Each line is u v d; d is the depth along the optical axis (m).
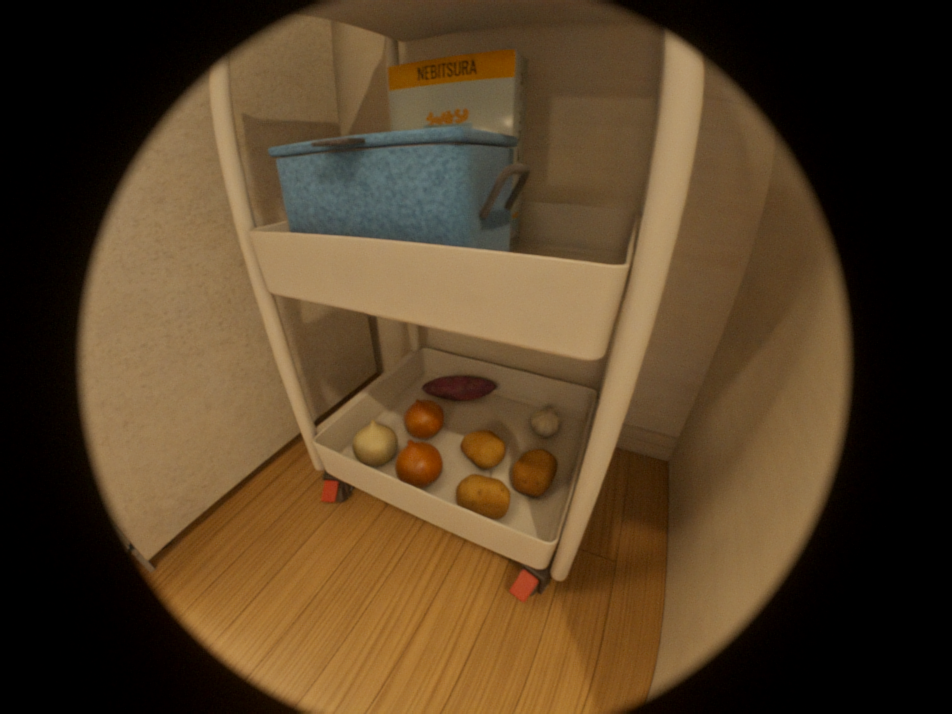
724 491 0.357
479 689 0.349
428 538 0.525
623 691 0.332
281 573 0.467
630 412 0.647
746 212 0.416
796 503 0.212
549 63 0.434
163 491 0.441
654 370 0.586
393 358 0.875
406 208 0.275
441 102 0.423
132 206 0.333
